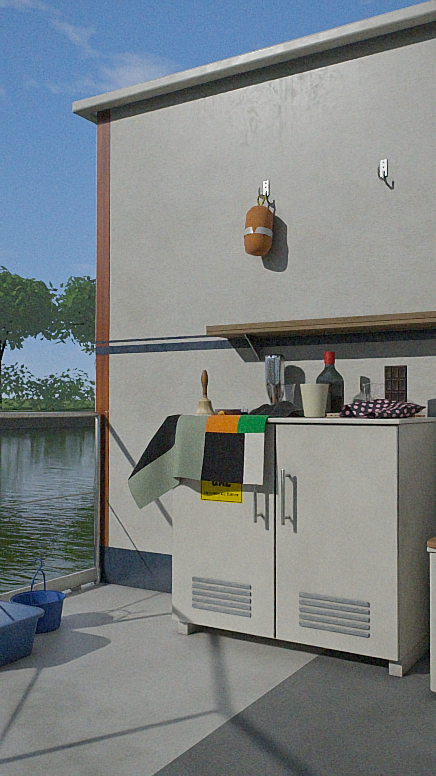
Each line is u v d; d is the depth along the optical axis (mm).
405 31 2558
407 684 2037
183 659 2238
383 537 2091
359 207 2633
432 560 1937
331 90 2699
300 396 2739
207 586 2388
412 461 2200
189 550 2433
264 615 2283
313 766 1573
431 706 1888
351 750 1646
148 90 3040
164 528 3048
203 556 2404
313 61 2739
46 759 1604
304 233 2744
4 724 1780
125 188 3192
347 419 2140
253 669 2154
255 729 1753
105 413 3225
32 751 1641
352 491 2142
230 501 2354
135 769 1561
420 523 2265
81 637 2449
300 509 2227
